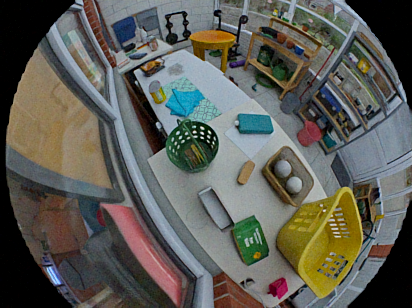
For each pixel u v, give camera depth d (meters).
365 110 0.606
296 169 0.440
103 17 0.548
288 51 1.047
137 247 0.256
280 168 0.409
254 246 0.338
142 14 1.003
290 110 1.571
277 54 1.532
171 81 0.716
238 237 0.352
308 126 1.428
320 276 0.208
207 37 1.191
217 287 0.260
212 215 0.374
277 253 0.360
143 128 0.806
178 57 0.829
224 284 0.263
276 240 0.380
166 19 1.406
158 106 0.645
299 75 1.473
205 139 0.475
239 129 0.504
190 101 0.632
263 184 0.456
